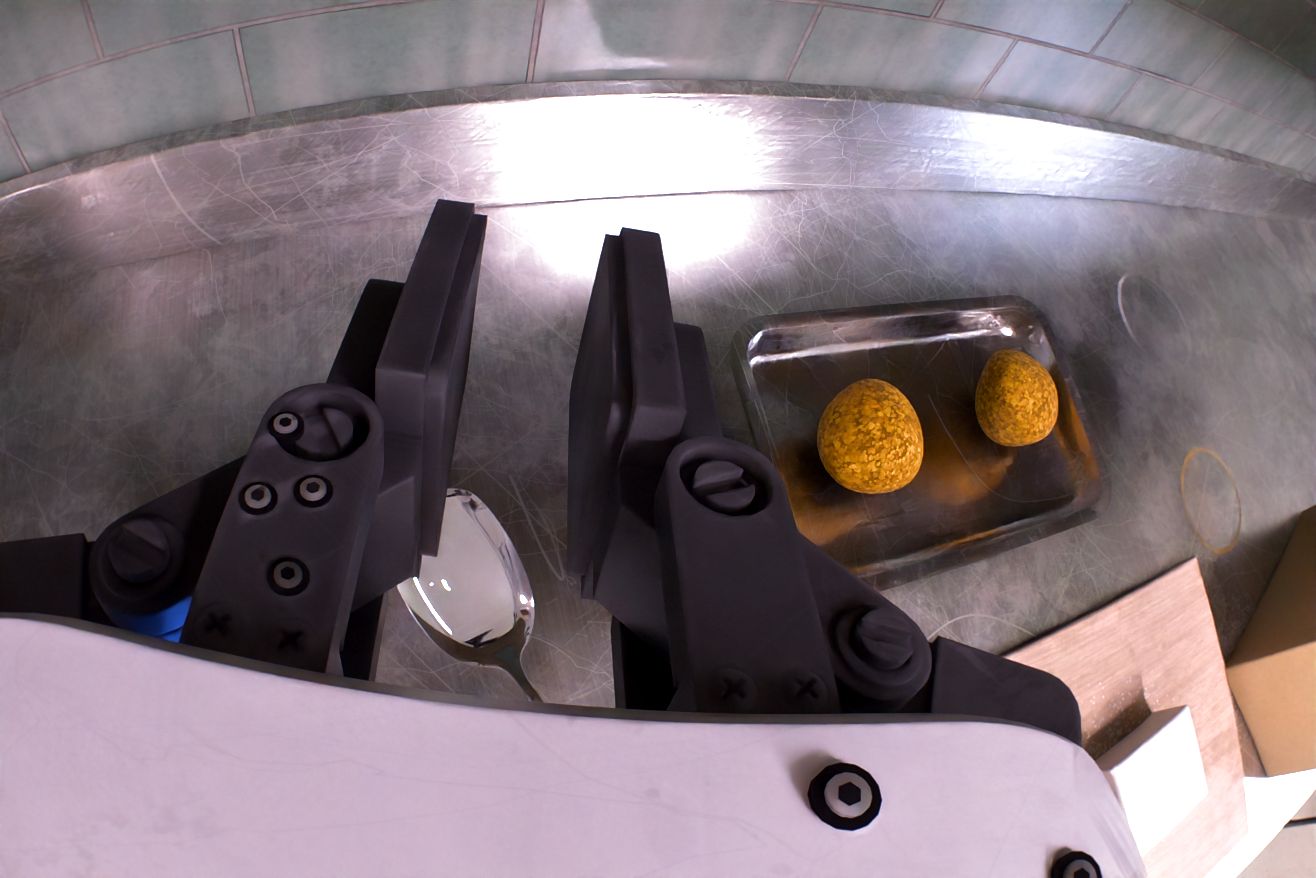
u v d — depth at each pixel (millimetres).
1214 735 392
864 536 412
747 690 56
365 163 378
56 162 297
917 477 435
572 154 421
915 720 51
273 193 373
